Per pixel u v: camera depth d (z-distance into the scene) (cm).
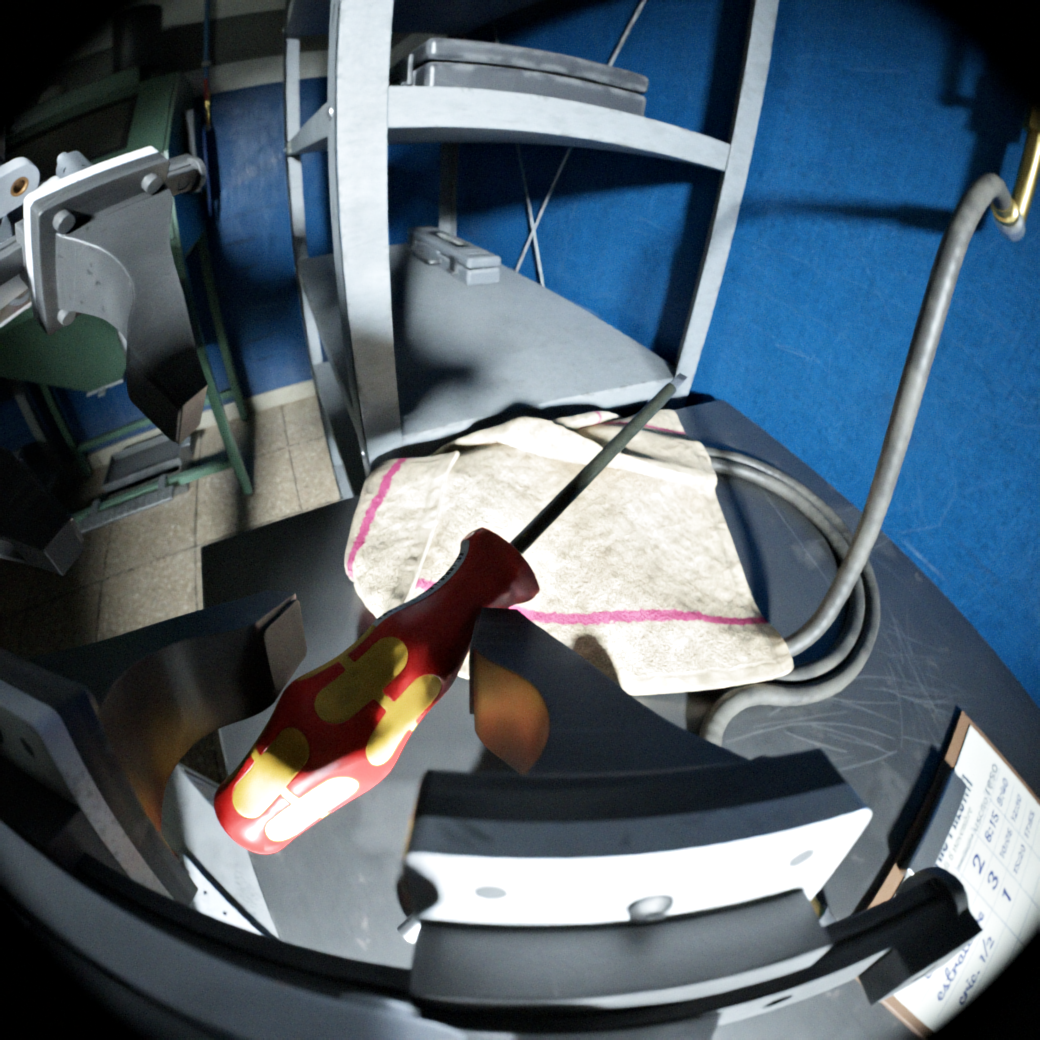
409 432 42.1
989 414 26.4
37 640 87.8
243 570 29.1
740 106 30.9
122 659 5.8
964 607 32.3
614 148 40.8
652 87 42.7
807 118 29.4
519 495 34.7
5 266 5.1
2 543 5.1
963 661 27.3
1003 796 17.6
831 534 35.7
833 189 31.5
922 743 22.4
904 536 37.8
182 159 9.4
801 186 34.4
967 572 31.6
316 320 64.2
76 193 5.3
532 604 29.2
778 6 23.0
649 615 27.7
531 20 52.3
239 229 128.4
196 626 7.7
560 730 5.9
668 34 35.7
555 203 70.5
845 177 29.8
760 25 23.8
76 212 5.7
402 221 144.7
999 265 20.7
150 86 57.8
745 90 29.5
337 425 92.8
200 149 88.7
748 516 37.9
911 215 26.0
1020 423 23.7
